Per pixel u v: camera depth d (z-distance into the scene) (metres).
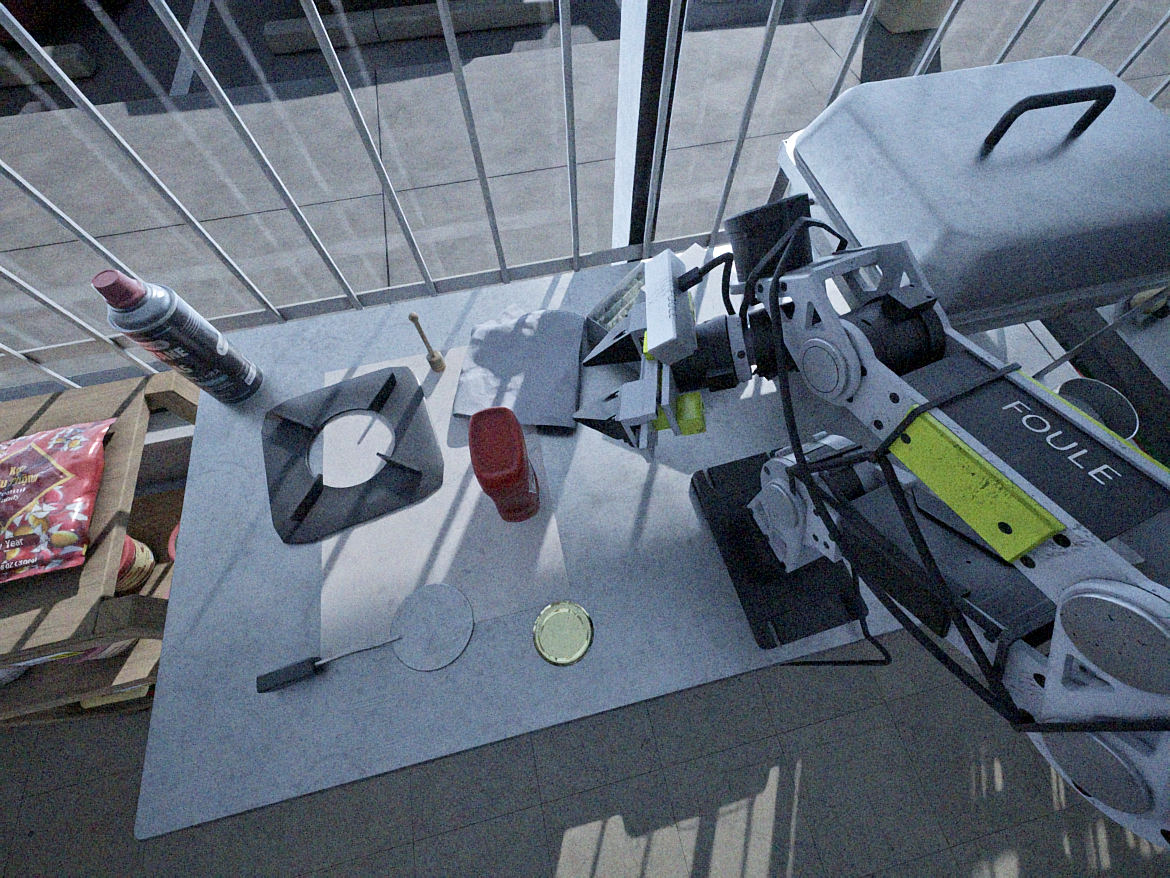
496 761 1.165
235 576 0.534
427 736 0.466
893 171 0.442
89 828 1.106
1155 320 0.685
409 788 1.141
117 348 0.752
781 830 1.107
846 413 0.628
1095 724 0.215
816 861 1.082
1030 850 1.091
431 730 0.469
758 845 1.094
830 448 0.405
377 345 0.676
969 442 0.236
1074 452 0.230
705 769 1.158
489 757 1.169
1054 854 1.088
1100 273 0.442
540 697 0.481
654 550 0.547
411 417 0.618
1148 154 0.445
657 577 0.534
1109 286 0.454
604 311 0.670
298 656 0.498
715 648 0.502
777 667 1.258
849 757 1.170
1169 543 0.221
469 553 0.545
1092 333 0.709
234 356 0.593
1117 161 0.440
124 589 0.905
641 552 0.546
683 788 1.142
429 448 0.598
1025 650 0.250
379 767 0.455
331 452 0.600
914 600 0.307
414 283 0.794
